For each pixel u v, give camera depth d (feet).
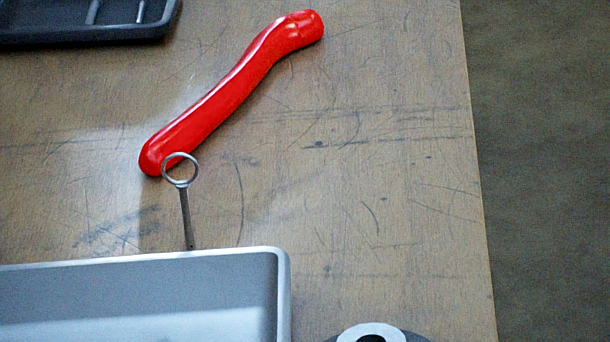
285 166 4.248
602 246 9.124
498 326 8.573
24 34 4.888
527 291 8.817
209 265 3.658
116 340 3.643
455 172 4.157
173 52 4.859
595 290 8.777
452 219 3.973
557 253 9.100
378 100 4.510
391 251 3.876
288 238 3.958
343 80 4.626
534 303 8.720
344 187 4.137
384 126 4.385
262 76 4.615
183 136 4.290
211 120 4.379
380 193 4.099
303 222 4.013
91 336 3.663
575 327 8.514
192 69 4.756
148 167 4.217
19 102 4.665
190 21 5.031
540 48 11.205
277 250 3.646
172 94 4.634
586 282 8.845
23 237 4.055
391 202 4.060
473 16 11.705
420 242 3.899
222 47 4.862
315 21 4.800
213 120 4.385
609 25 11.418
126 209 4.129
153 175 4.234
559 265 9.000
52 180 4.279
